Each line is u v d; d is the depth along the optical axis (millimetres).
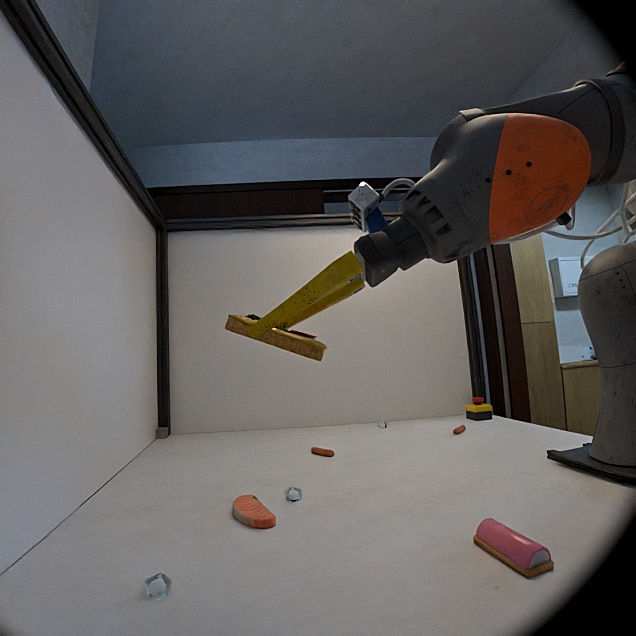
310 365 1491
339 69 1753
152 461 1053
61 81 674
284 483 828
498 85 1845
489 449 952
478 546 482
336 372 1489
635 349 624
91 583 444
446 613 352
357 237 1577
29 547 524
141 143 2309
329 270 387
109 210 990
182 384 1466
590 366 2350
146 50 1567
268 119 2142
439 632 323
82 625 356
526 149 349
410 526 573
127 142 2285
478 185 368
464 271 1527
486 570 420
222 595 423
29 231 600
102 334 907
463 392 1490
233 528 612
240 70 1737
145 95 1868
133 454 1088
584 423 2291
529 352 2364
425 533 543
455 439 1097
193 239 1556
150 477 906
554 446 897
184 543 562
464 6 1359
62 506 645
